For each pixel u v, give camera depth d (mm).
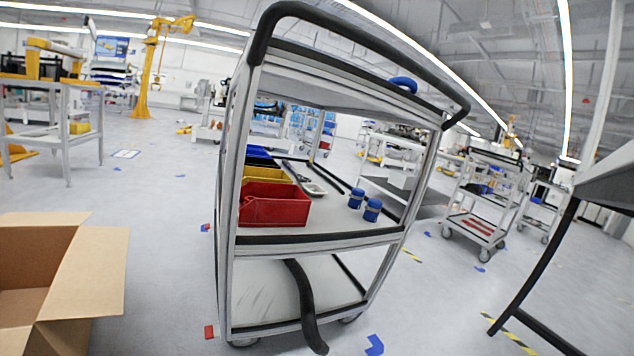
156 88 8569
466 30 3233
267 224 453
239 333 455
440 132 506
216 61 9377
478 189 1559
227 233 362
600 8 1007
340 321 709
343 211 641
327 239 452
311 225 513
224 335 437
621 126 2561
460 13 3507
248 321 503
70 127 1119
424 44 5862
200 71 9183
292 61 305
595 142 403
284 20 6840
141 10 4028
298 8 209
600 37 1714
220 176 645
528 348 525
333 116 12444
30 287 364
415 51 4445
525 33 2299
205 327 499
